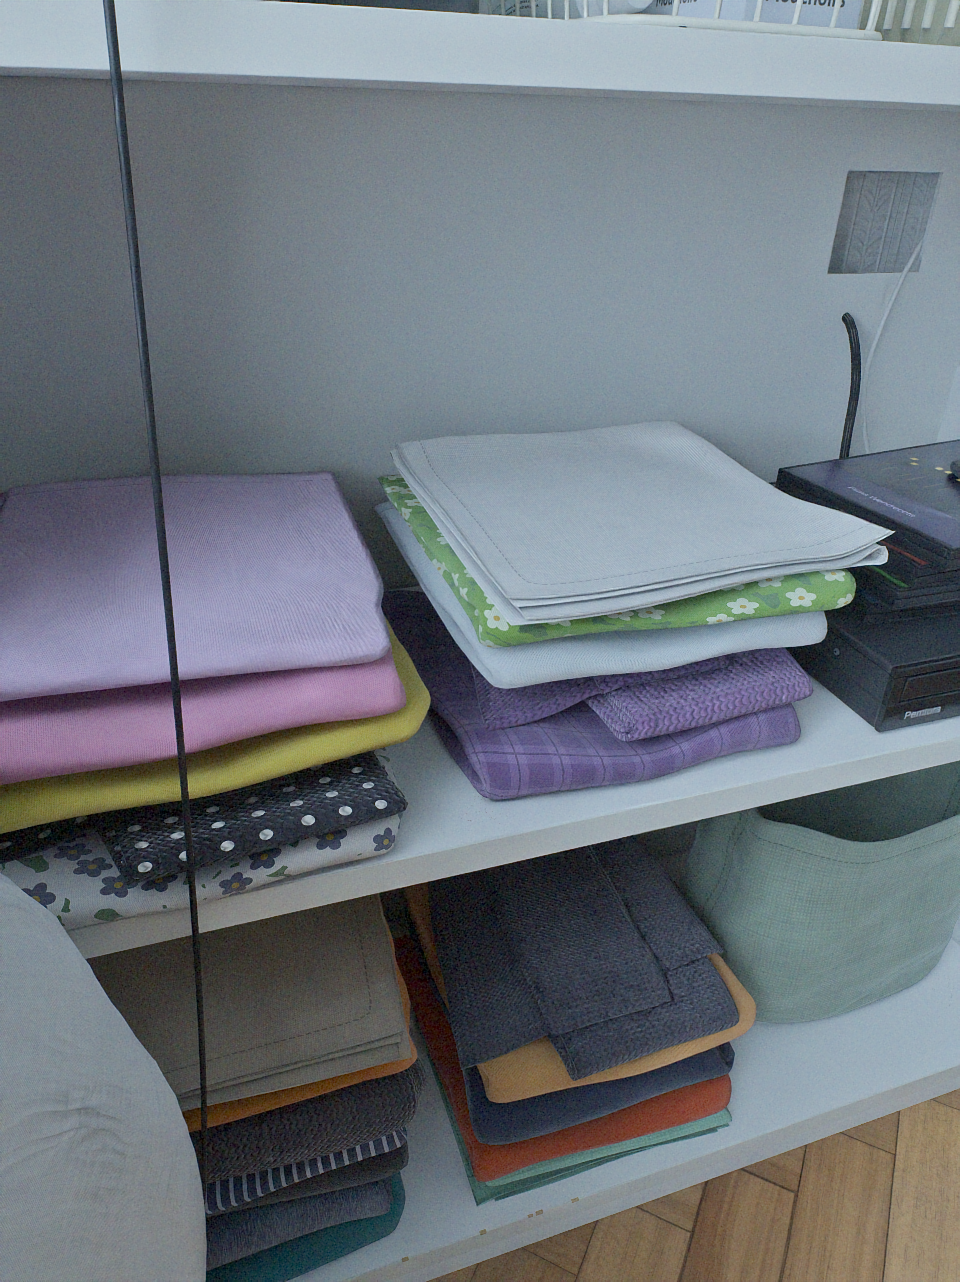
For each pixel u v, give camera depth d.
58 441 0.538
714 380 0.663
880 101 0.325
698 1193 0.695
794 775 0.488
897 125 0.615
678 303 0.625
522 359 0.607
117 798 0.354
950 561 0.501
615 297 0.608
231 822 0.385
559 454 0.563
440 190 0.541
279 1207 0.546
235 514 0.480
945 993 0.768
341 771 0.416
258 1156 0.476
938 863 0.695
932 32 0.402
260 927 0.548
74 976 0.246
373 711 0.377
